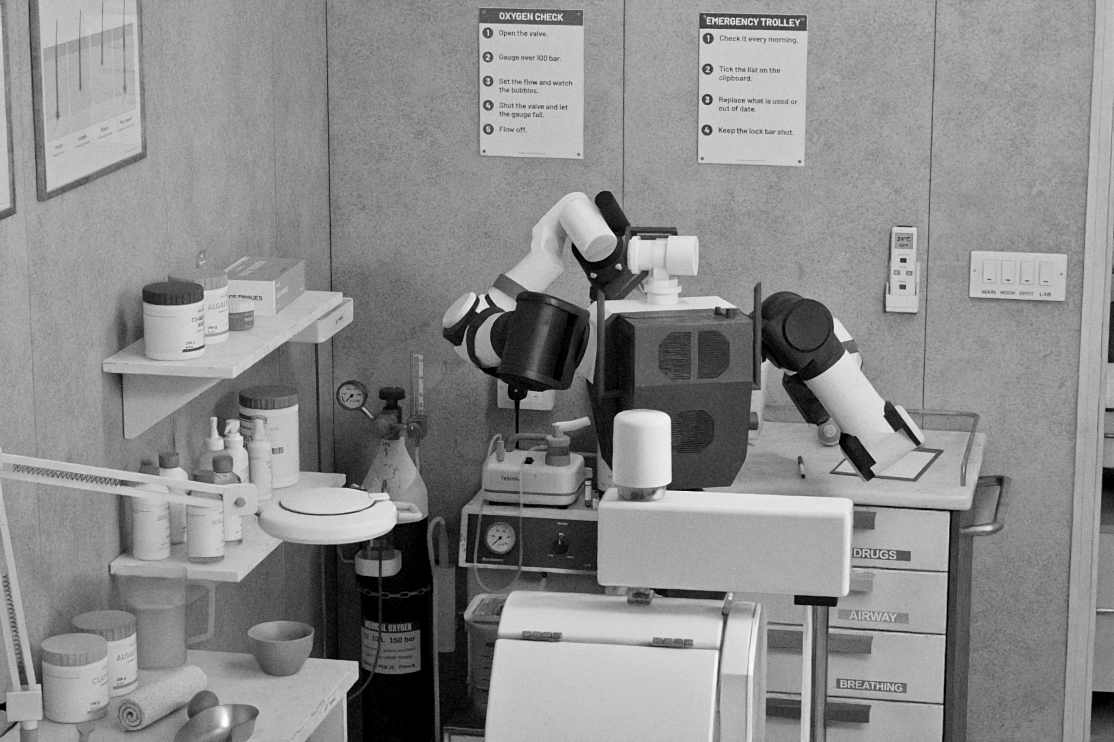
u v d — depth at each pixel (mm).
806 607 2740
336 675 4429
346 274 5771
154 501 4594
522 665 2715
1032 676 5664
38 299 4259
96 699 4222
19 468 4219
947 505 5092
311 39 5566
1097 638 6221
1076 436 5527
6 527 3965
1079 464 5538
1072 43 5365
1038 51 5381
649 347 4525
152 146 4711
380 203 5721
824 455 5365
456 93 5636
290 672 4423
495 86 5612
